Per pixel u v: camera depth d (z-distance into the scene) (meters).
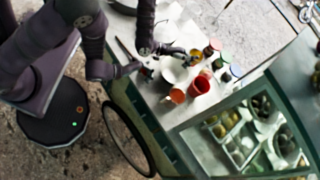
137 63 0.756
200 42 1.226
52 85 0.681
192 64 1.076
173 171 1.056
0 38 0.607
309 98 0.428
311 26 5.065
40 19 0.337
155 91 0.956
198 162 0.852
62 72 0.749
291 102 0.384
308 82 0.461
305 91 0.433
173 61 1.013
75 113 1.365
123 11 1.097
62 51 0.746
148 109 0.927
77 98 1.417
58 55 0.733
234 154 0.940
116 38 1.005
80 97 1.430
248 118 1.098
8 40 0.365
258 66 0.988
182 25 1.238
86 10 0.340
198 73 1.070
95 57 0.673
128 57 0.986
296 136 0.406
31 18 0.346
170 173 1.109
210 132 0.940
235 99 0.532
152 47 0.775
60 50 0.745
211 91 1.081
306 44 0.578
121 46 1.001
